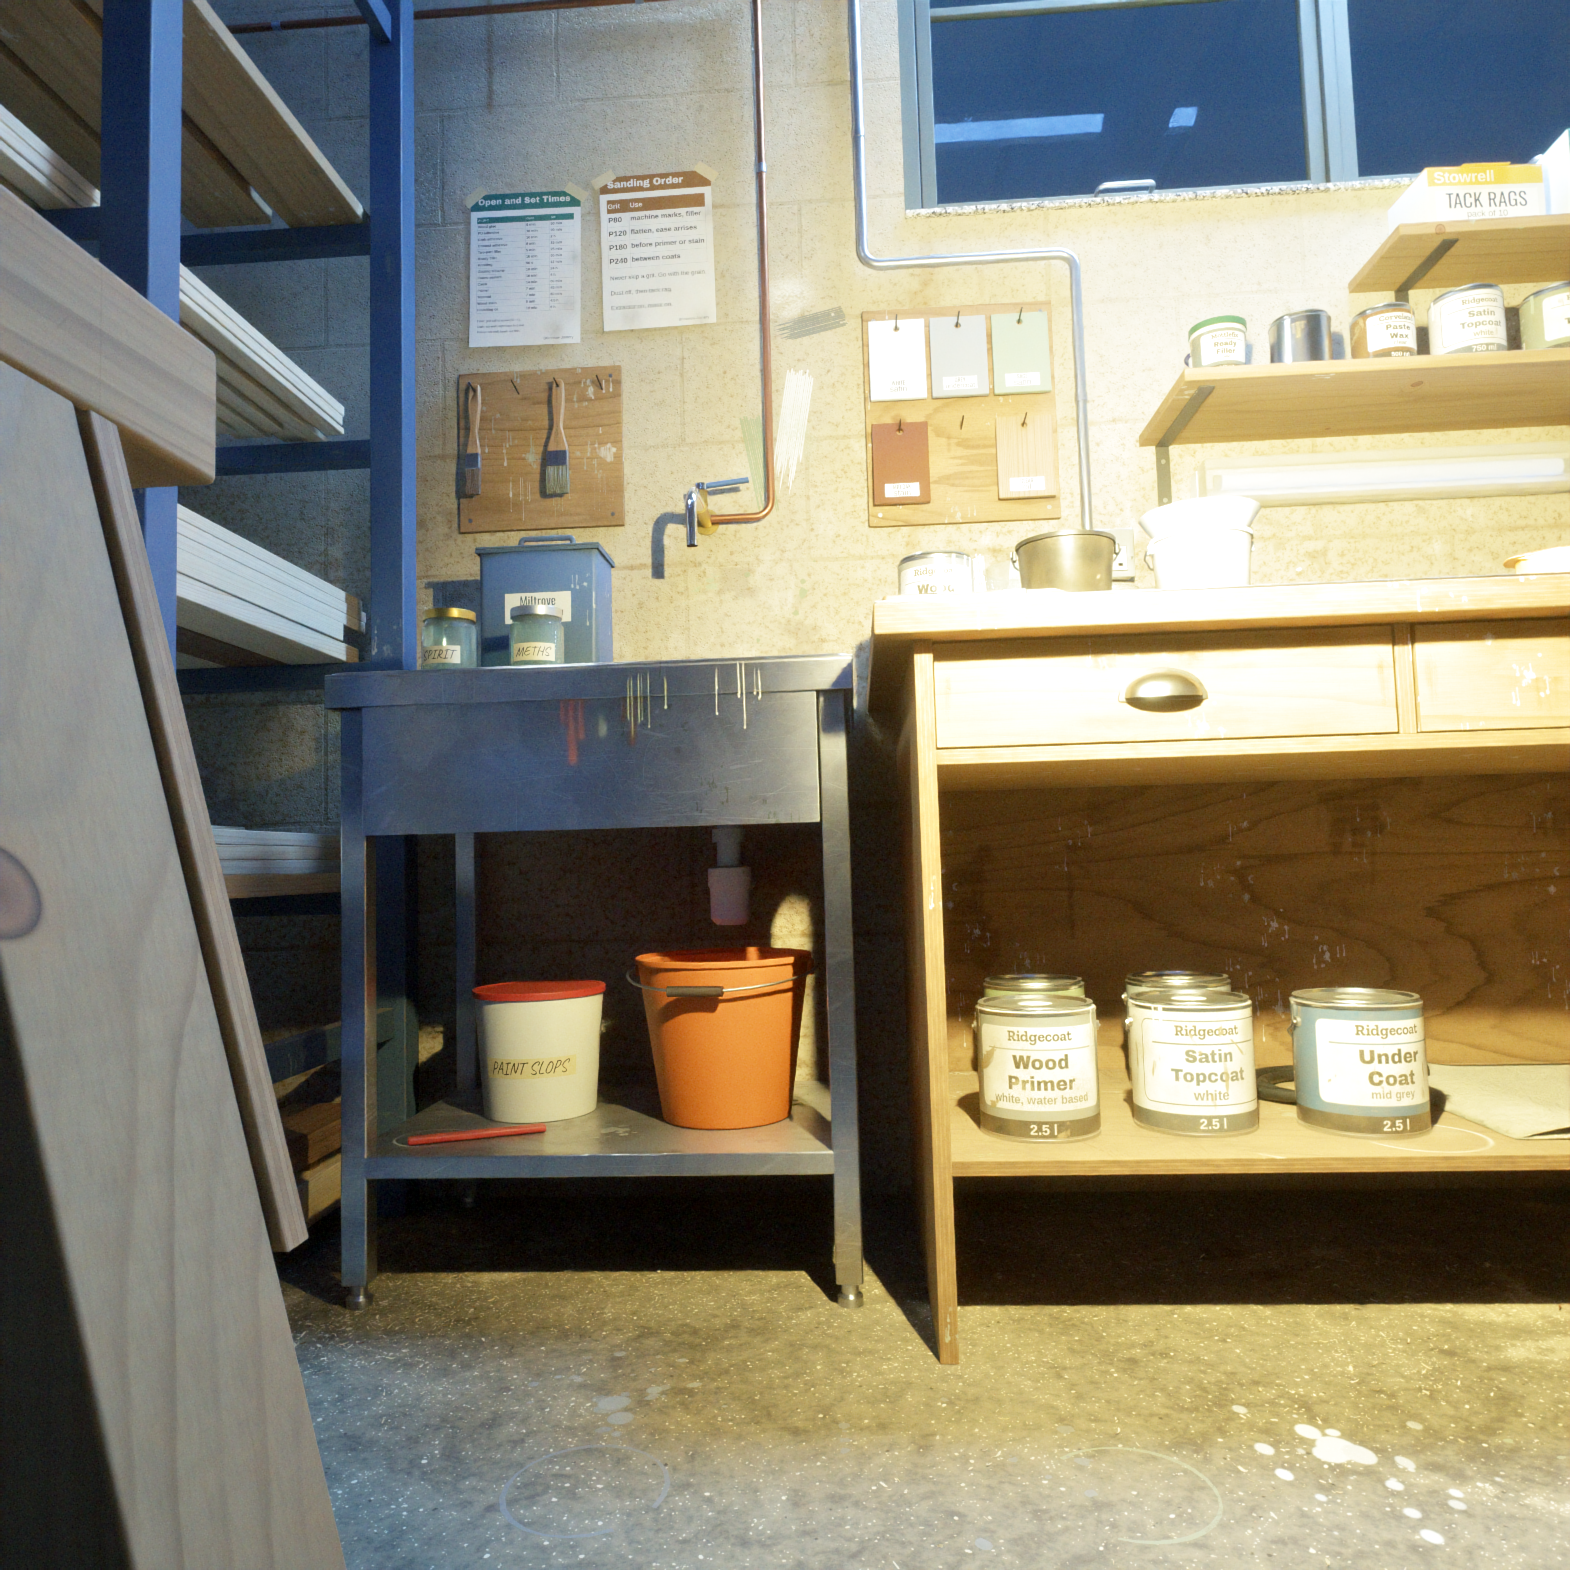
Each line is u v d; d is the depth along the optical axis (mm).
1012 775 1562
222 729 2076
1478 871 1859
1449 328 1741
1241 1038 1418
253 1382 257
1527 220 1797
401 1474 1081
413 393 2033
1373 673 1319
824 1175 1950
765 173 2058
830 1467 1071
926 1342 1342
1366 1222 1725
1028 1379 1240
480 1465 1093
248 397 1835
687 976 1586
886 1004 1964
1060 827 1908
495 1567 932
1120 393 2011
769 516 2037
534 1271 1616
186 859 288
